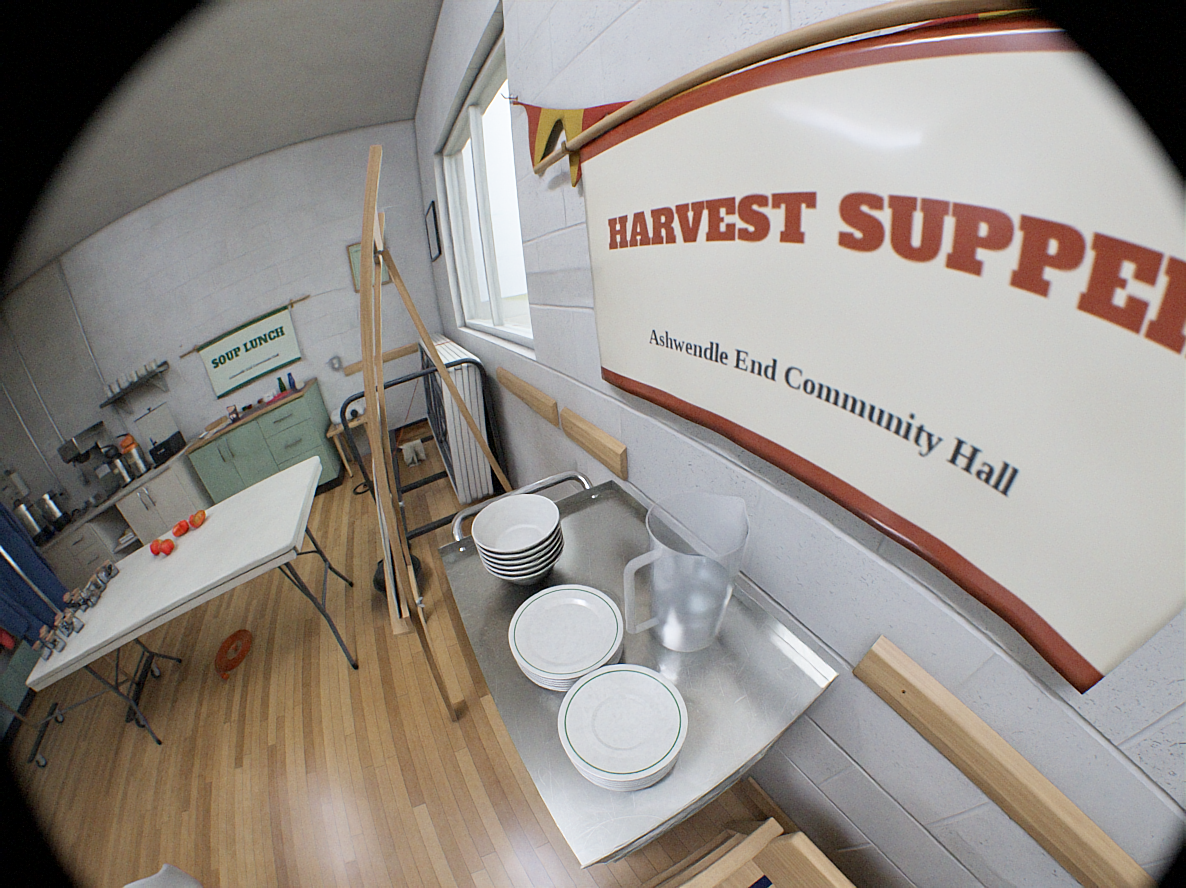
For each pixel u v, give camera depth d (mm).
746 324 401
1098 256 72
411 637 1475
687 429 638
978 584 246
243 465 1987
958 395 219
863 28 93
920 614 345
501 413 1874
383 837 779
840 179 212
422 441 2760
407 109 1475
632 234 490
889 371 271
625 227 496
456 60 727
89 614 535
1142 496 92
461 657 1400
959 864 279
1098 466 123
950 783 313
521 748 417
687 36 225
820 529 459
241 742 922
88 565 1104
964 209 141
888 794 430
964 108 90
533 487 833
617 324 637
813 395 363
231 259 1486
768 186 276
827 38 119
